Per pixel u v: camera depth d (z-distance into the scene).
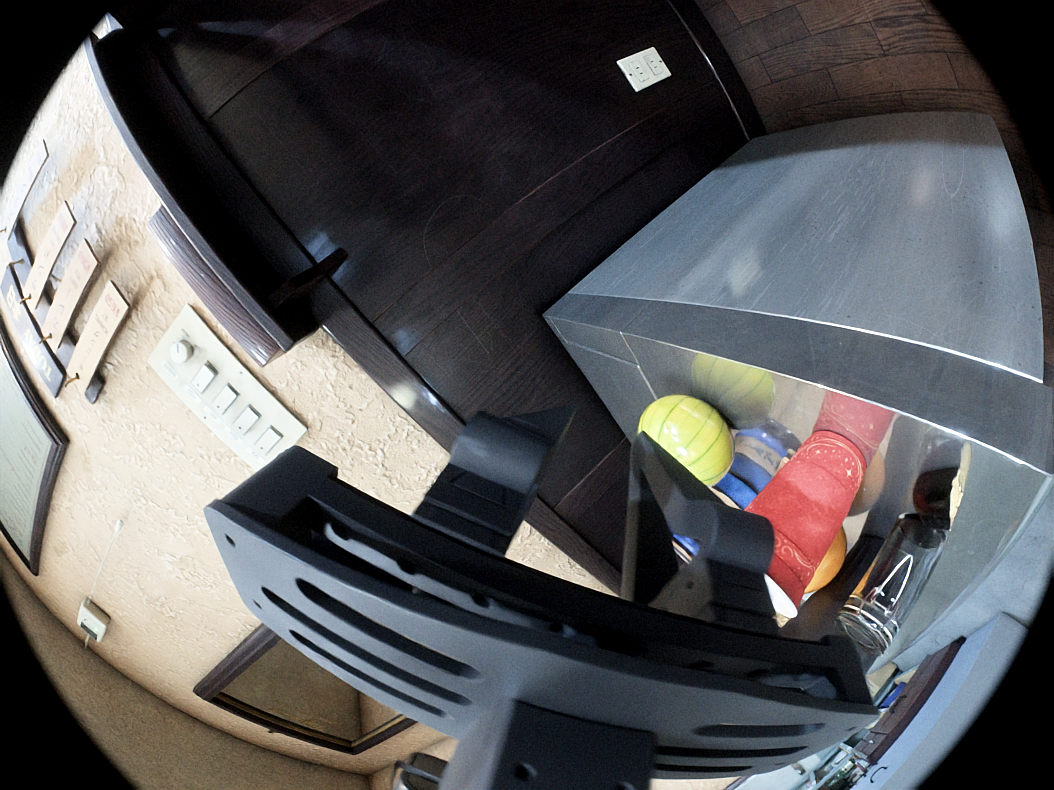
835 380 0.171
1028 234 0.076
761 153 0.525
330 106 0.376
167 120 0.269
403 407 0.525
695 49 0.540
